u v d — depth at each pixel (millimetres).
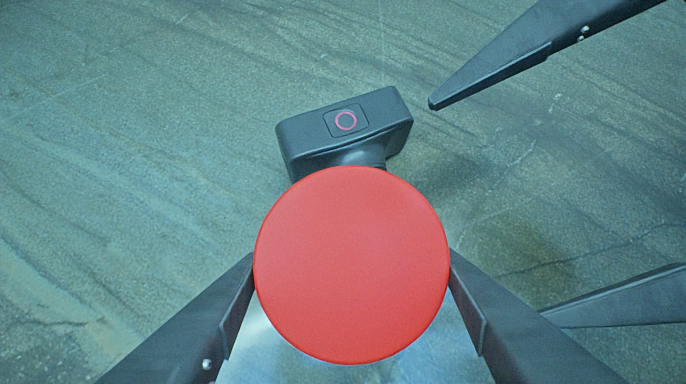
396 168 298
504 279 269
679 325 260
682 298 114
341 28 350
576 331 257
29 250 267
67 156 295
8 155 294
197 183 289
